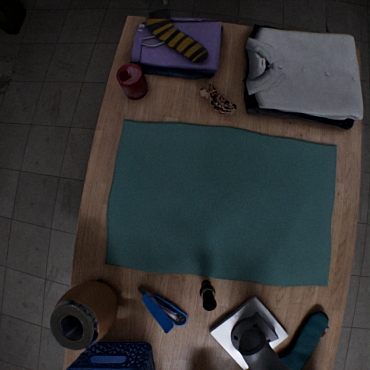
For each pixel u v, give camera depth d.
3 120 1.572
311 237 0.520
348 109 0.473
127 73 0.502
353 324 1.317
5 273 1.465
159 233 0.538
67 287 1.433
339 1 1.529
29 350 1.405
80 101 1.546
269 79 0.507
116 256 0.537
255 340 0.390
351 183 0.529
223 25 0.584
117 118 0.572
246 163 0.543
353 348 1.301
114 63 0.589
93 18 1.614
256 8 1.553
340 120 0.498
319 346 0.496
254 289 0.520
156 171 0.551
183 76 0.567
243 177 0.540
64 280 1.439
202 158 0.549
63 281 1.439
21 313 1.432
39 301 1.433
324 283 0.506
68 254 1.453
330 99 0.488
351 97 0.480
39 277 1.450
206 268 0.525
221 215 0.535
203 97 0.566
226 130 0.550
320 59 0.501
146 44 0.528
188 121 0.562
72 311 0.386
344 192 0.528
